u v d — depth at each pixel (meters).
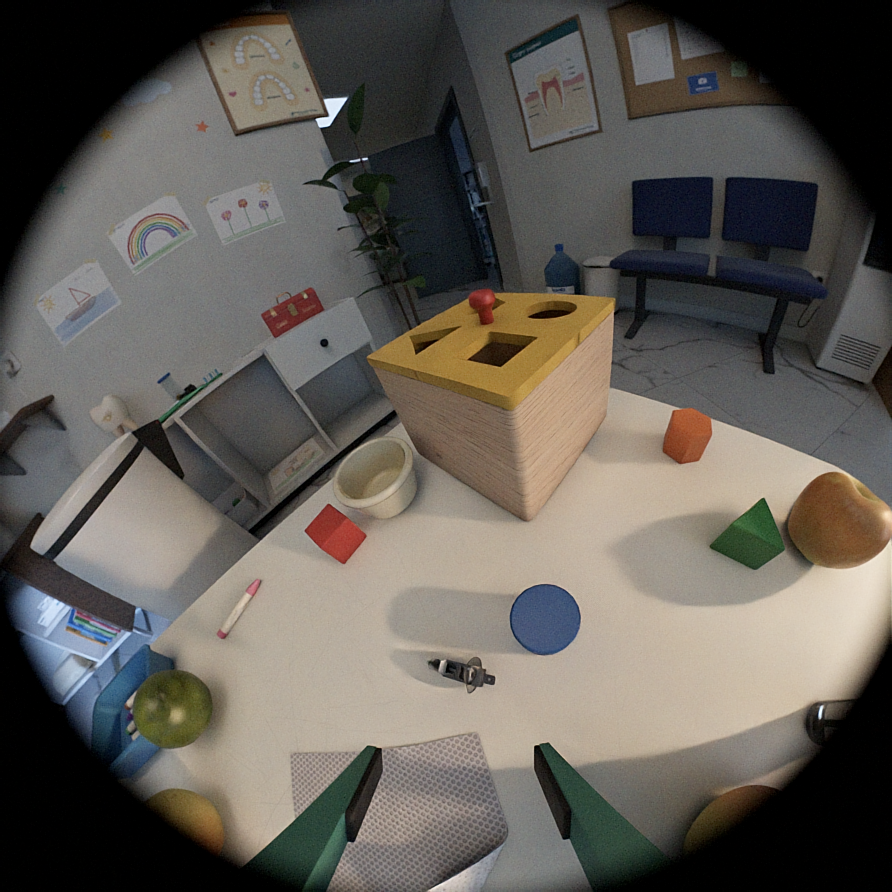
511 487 0.191
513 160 1.392
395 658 0.161
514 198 1.622
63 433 0.492
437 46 1.037
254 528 1.011
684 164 0.789
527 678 0.132
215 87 0.381
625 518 0.190
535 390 0.143
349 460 0.277
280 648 0.179
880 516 0.054
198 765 0.095
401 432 0.363
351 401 1.416
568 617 0.126
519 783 0.086
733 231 0.790
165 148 0.409
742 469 0.174
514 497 0.199
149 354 0.690
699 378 0.925
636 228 1.158
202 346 0.836
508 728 0.112
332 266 1.089
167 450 0.524
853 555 0.064
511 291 2.461
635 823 0.052
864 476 0.360
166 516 0.403
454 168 2.391
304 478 1.080
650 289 1.428
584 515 0.205
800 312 0.781
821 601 0.081
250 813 0.073
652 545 0.167
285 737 0.121
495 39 0.743
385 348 0.236
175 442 0.847
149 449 0.469
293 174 0.777
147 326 0.651
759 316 0.986
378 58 1.077
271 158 0.686
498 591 0.182
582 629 0.145
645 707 0.097
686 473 0.196
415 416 0.240
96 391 0.568
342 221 1.019
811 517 0.095
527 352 0.155
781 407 0.667
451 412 0.183
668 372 1.012
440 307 2.766
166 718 0.089
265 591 0.228
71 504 0.224
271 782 0.094
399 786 0.094
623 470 0.222
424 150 2.195
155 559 0.358
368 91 1.503
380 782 0.096
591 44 0.560
